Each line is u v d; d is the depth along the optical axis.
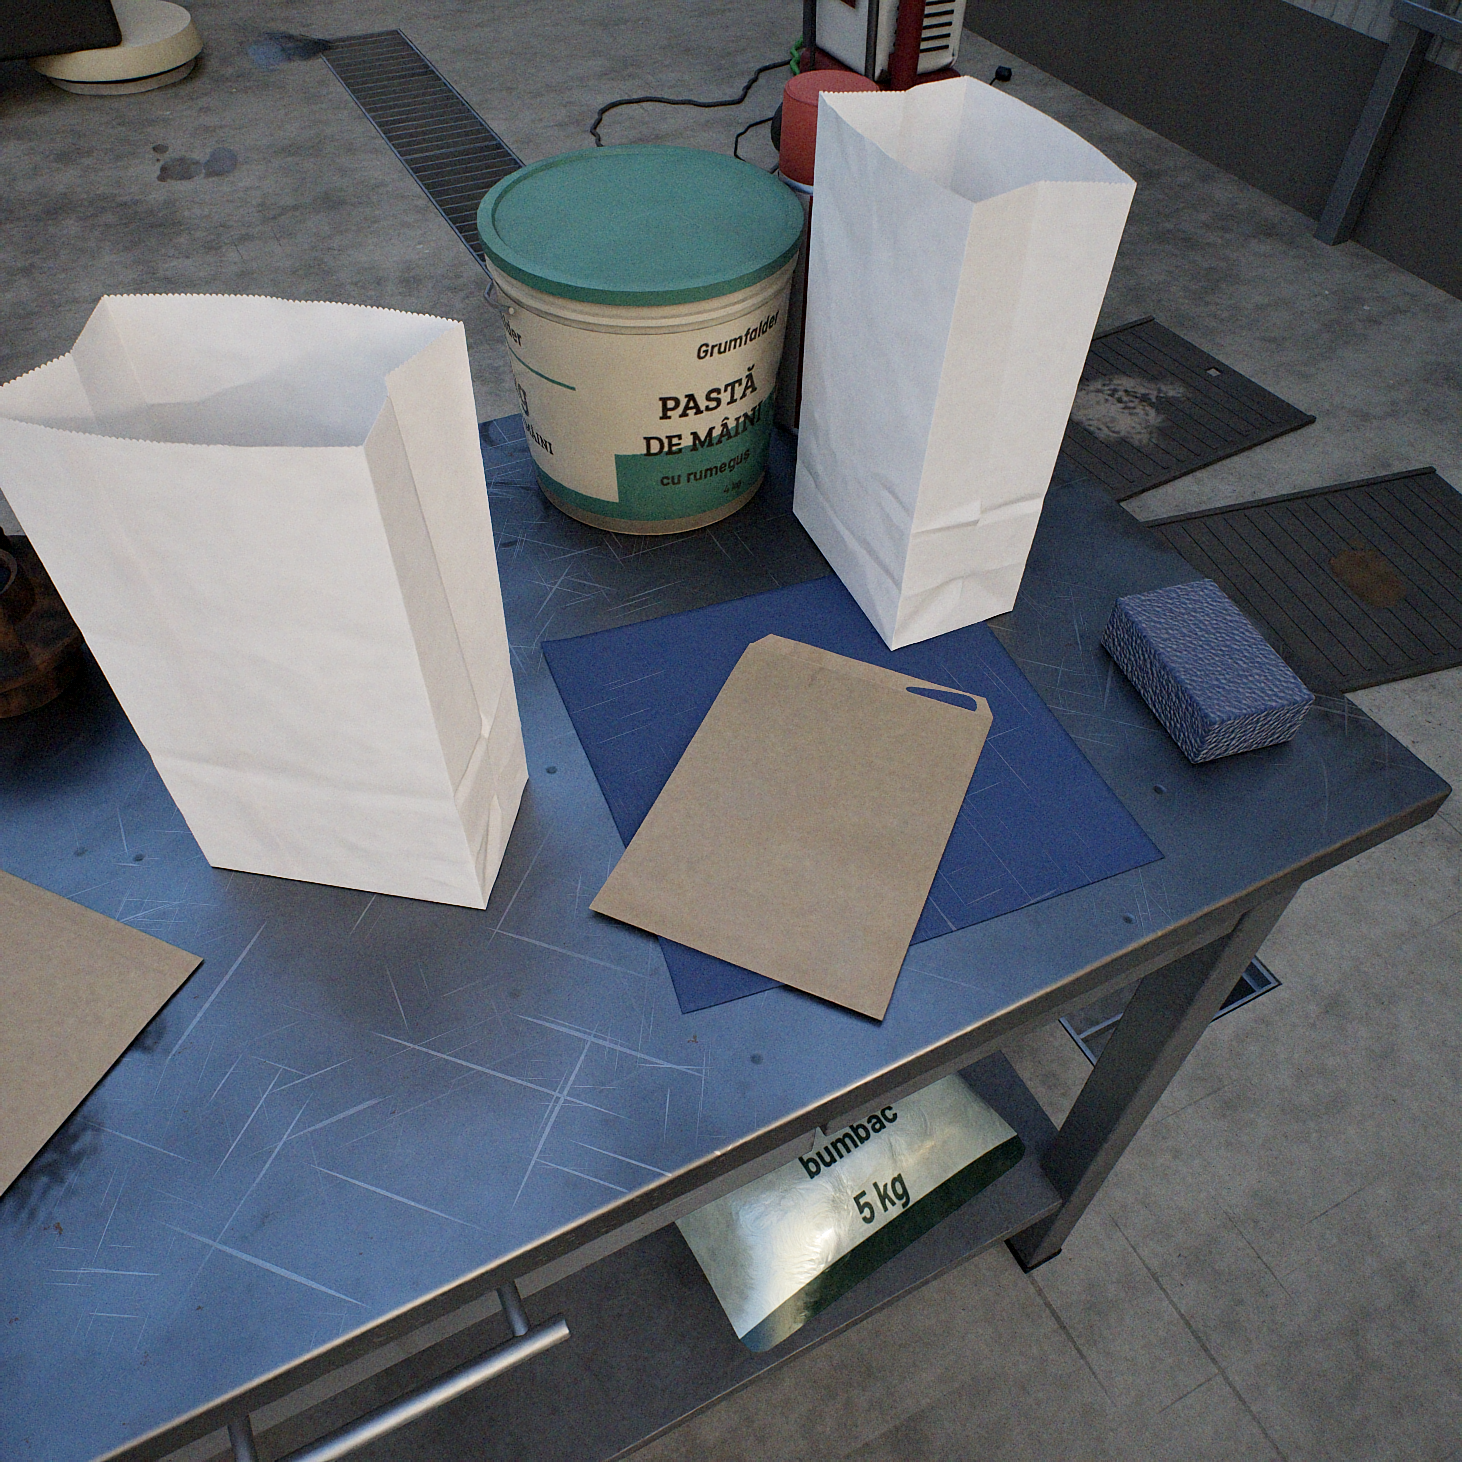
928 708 0.713
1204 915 0.623
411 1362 1.048
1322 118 2.962
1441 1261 1.319
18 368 2.477
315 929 0.603
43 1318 0.478
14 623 0.667
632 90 3.574
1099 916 0.618
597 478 0.784
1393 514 2.221
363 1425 0.529
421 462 0.473
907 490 0.669
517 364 0.762
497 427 0.905
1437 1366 1.246
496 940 0.600
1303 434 2.411
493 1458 1.000
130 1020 0.564
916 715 0.709
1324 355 2.621
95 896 0.613
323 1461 0.522
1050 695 0.725
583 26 3.942
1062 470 0.883
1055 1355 1.246
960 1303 1.279
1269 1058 1.480
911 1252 1.120
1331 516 2.217
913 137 0.667
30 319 2.610
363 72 3.630
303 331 0.488
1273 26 2.998
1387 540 2.172
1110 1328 1.265
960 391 0.624
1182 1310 1.278
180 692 0.515
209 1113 0.536
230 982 0.581
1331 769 0.689
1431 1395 1.228
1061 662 0.745
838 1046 0.565
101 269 2.767
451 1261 0.496
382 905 0.613
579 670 0.730
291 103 3.453
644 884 0.619
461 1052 0.559
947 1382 1.227
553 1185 0.518
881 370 0.654
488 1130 0.534
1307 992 1.544
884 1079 0.563
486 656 0.567
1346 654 1.966
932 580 0.716
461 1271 0.493
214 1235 0.501
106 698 0.707
